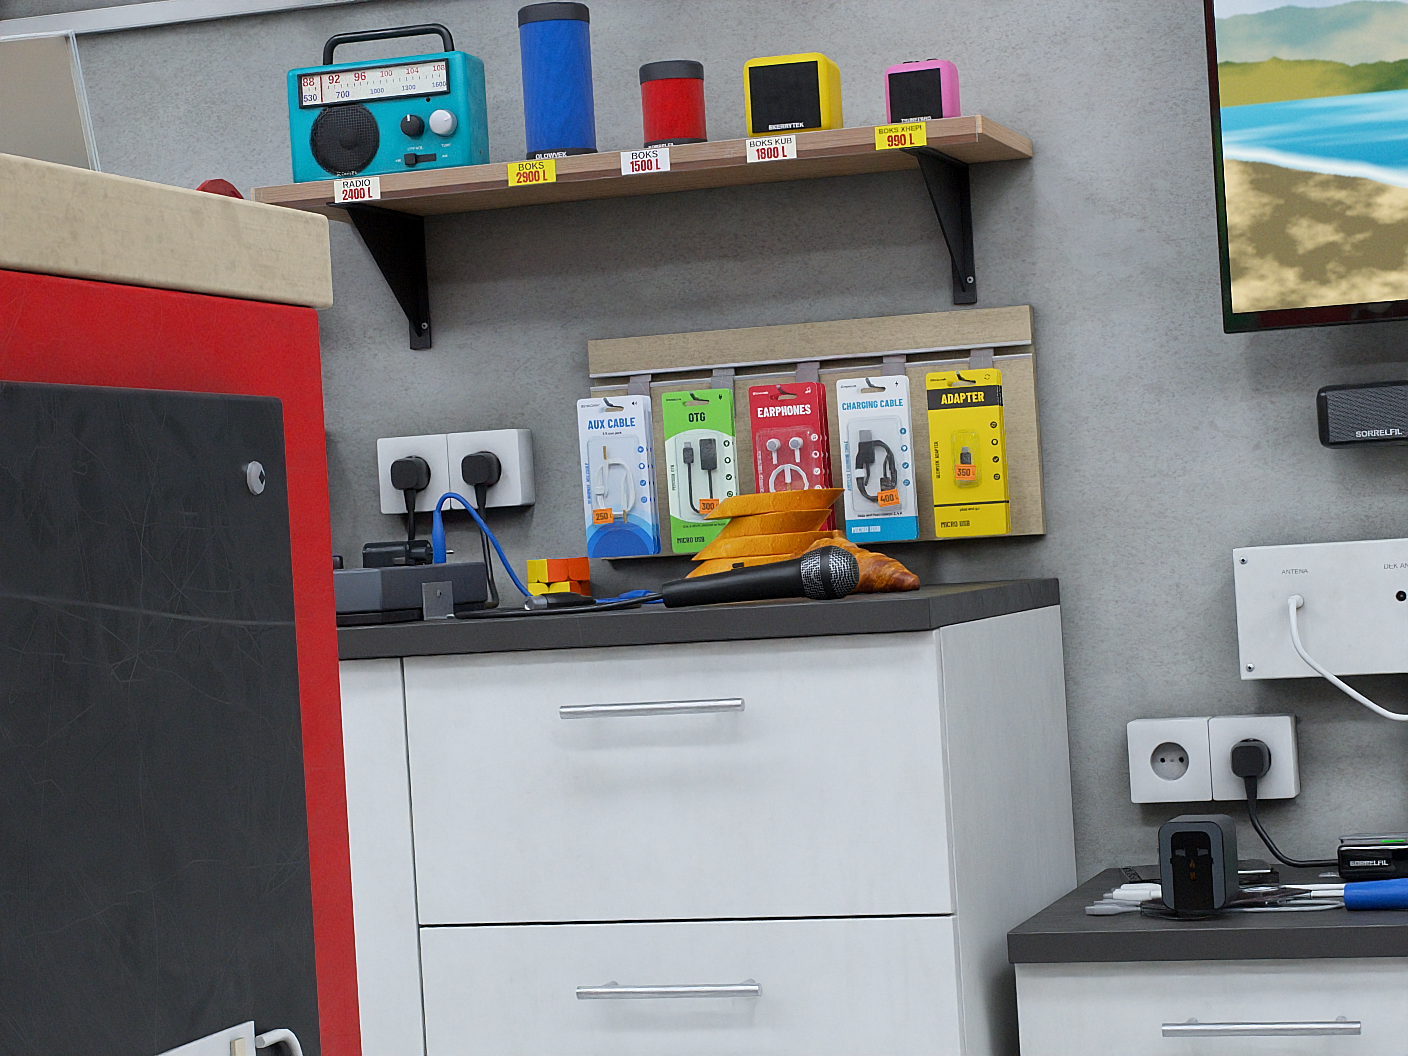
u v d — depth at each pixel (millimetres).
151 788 687
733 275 3342
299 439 799
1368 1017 2697
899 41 3285
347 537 3481
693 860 2786
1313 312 3056
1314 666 3039
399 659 2869
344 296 3478
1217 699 3193
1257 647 3105
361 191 3208
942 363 3254
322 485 810
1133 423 3216
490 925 2855
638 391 3352
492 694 2841
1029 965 2785
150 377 724
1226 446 3187
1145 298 3210
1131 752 3178
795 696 2755
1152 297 3208
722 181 3289
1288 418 3168
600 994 2767
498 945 2843
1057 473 3240
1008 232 3252
